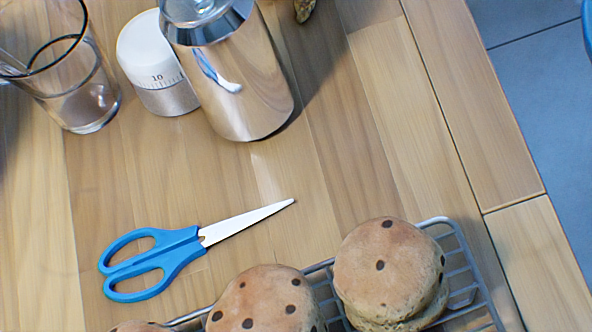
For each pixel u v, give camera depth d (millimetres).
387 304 739
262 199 894
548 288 792
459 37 934
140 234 900
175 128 956
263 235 875
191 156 935
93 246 910
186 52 849
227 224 883
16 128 1001
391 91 921
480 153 867
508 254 815
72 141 977
